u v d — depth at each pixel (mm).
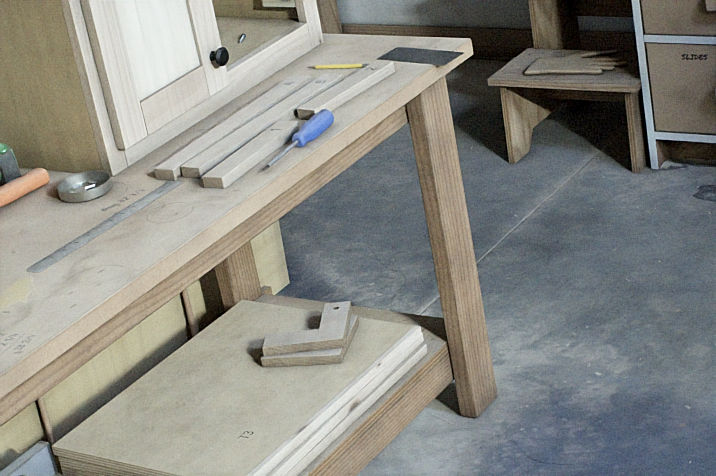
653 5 4090
